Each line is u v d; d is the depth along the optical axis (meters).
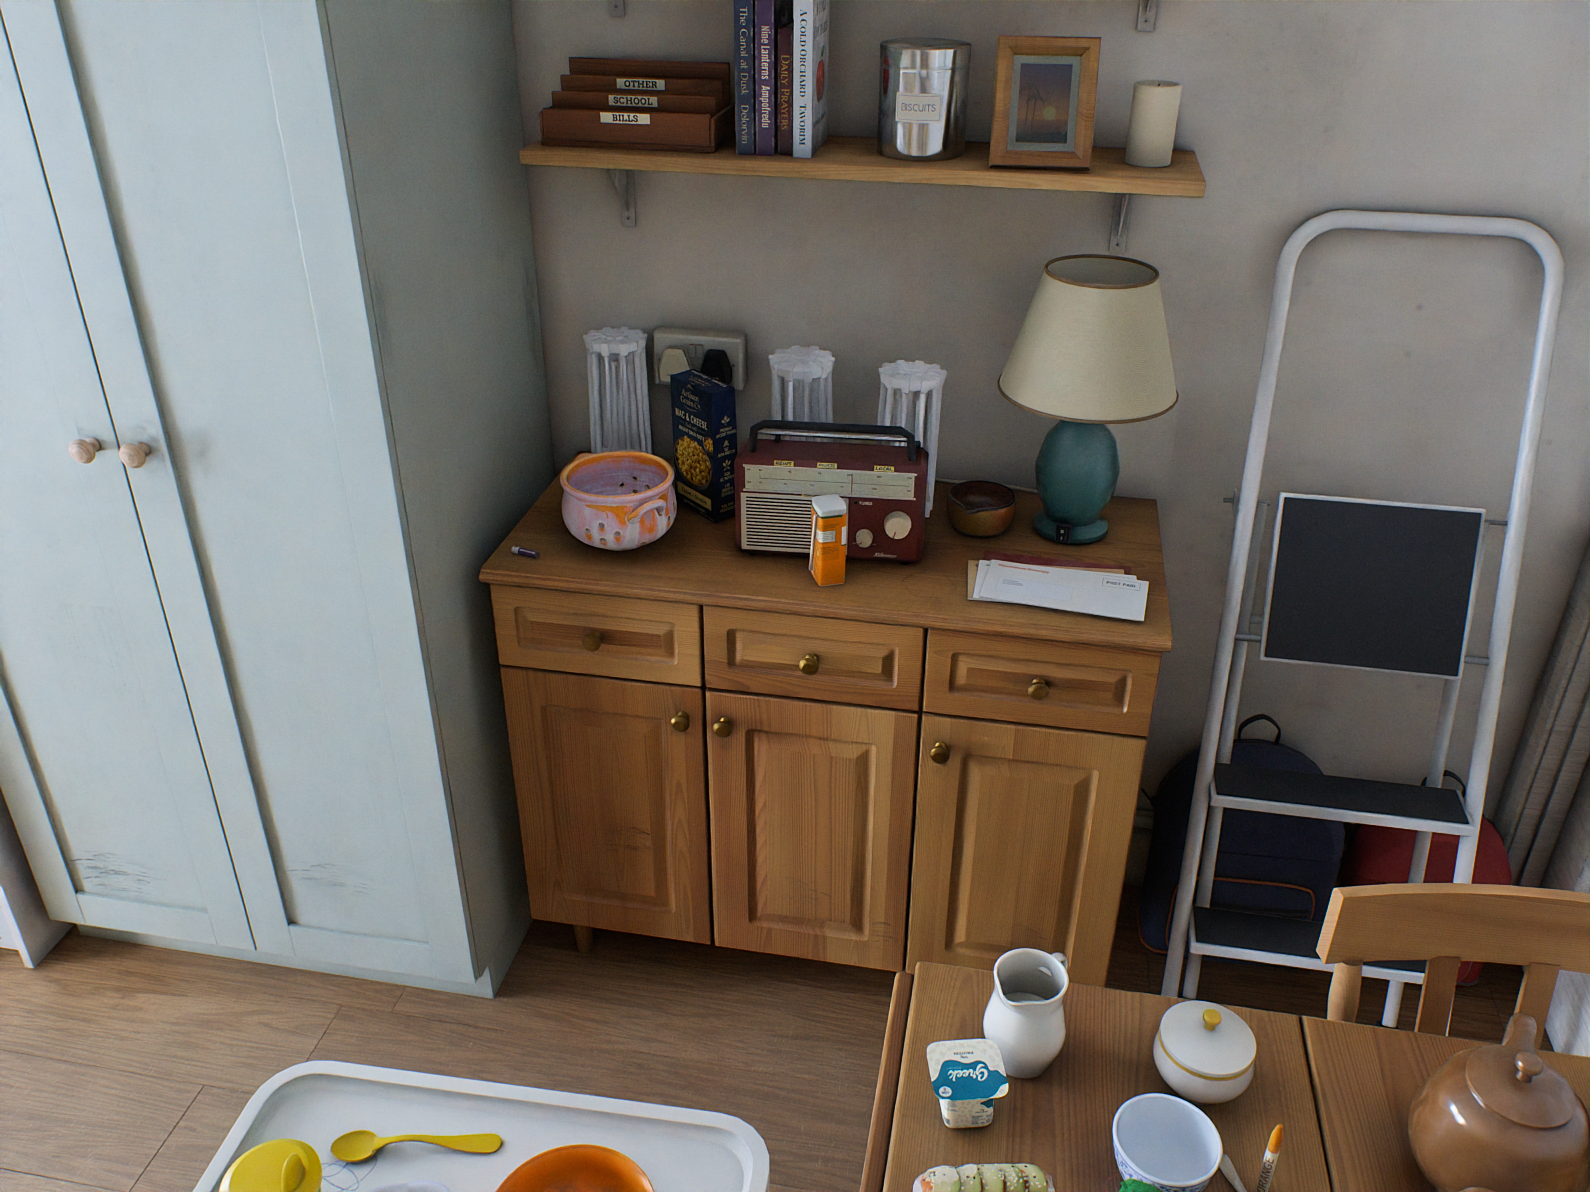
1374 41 1.721
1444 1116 1.019
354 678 1.865
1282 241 1.864
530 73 1.947
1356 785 1.989
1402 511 1.880
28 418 1.749
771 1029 2.157
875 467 1.801
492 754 2.099
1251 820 2.128
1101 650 1.744
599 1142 1.095
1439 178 1.786
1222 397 1.990
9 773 2.088
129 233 1.586
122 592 1.857
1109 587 1.810
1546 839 2.179
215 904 2.150
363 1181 1.062
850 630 1.802
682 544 1.930
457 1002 2.204
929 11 1.804
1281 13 1.725
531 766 2.033
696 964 2.281
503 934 2.227
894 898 2.026
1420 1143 1.038
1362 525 1.892
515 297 2.009
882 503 1.827
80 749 2.042
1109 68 1.796
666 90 1.839
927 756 1.882
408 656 1.817
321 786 1.983
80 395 1.705
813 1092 2.049
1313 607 1.917
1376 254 1.849
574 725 1.978
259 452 1.706
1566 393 1.893
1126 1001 1.238
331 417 1.660
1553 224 1.788
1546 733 2.104
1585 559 1.997
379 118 1.552
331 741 1.934
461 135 1.771
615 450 2.071
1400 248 1.839
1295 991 2.235
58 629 1.926
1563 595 2.042
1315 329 1.915
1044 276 1.787
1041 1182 1.018
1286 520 1.909
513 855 2.238
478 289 1.874
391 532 1.719
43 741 2.049
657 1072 2.081
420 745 1.894
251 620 1.848
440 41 1.685
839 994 2.224
